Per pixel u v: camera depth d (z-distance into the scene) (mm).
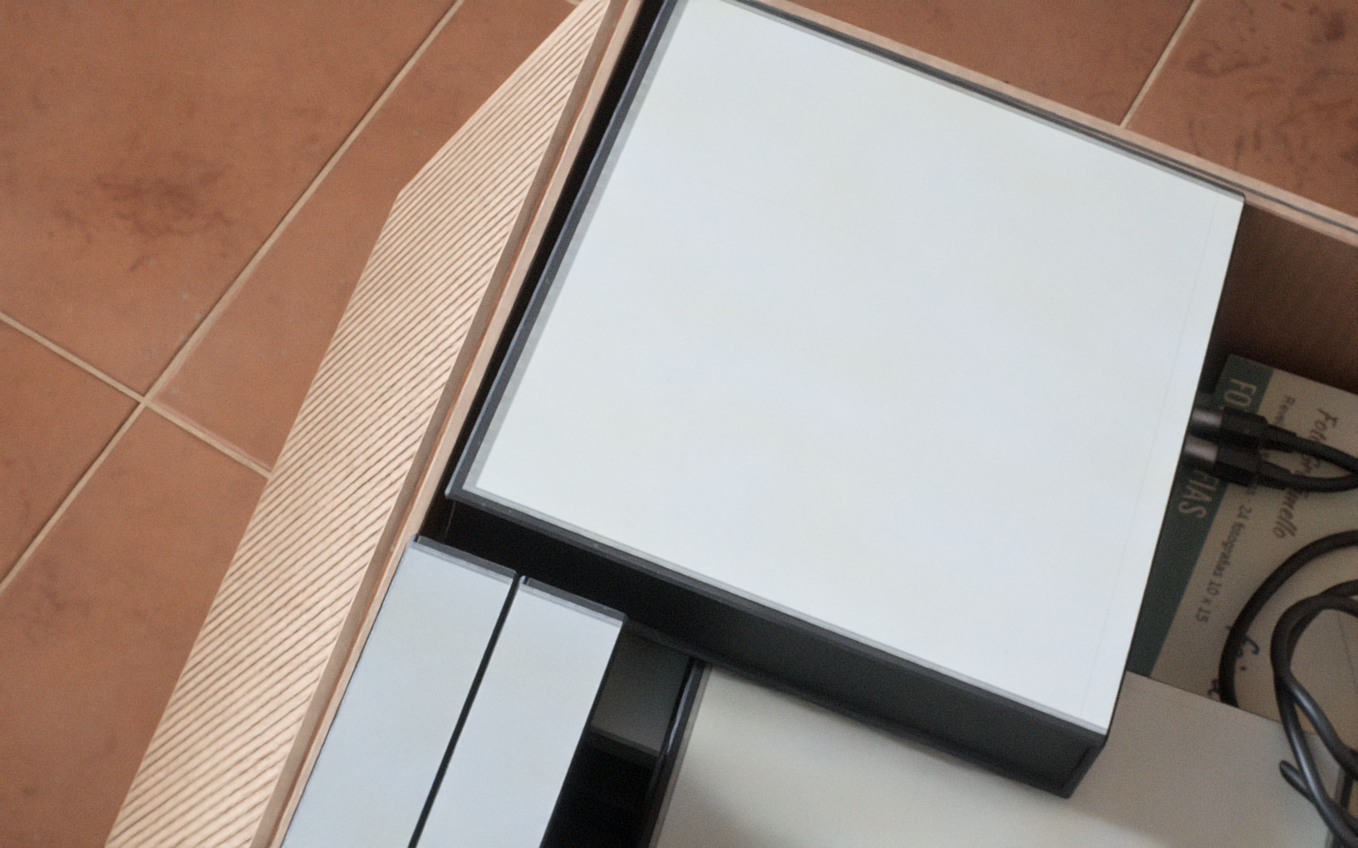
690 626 903
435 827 815
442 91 1613
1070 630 902
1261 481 1045
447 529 903
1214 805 922
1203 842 915
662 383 922
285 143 1579
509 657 843
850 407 931
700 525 896
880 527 909
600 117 1016
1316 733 998
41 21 1589
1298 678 1010
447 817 817
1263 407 1069
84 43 1587
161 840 937
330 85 1602
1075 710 886
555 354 920
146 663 1422
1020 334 961
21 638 1417
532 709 837
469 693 837
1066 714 885
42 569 1436
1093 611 907
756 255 957
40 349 1493
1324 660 1013
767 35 1011
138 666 1421
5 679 1405
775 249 960
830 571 896
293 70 1602
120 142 1561
